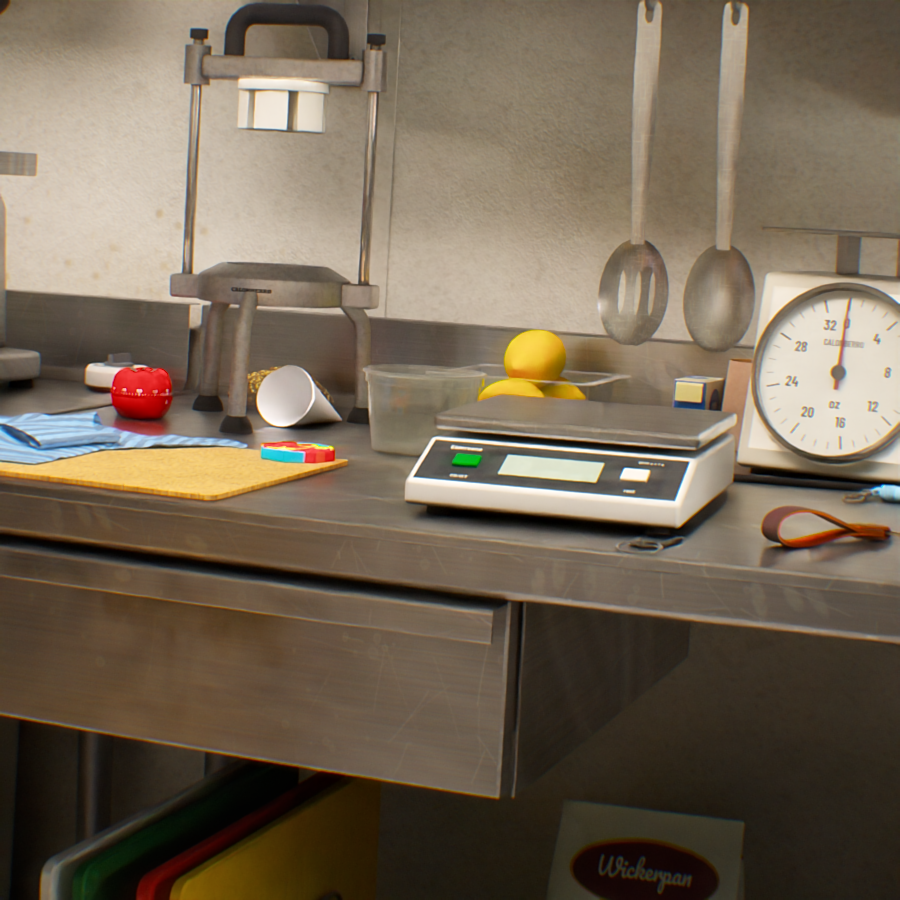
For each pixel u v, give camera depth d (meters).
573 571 1.434
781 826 2.174
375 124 2.060
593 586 1.429
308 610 1.496
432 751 1.502
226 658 1.559
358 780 2.085
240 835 1.895
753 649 2.180
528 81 2.252
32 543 1.607
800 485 1.802
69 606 1.608
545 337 2.079
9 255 2.494
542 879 2.272
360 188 2.326
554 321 2.250
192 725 1.572
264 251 2.371
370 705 1.518
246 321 1.993
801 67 2.145
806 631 1.378
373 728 1.518
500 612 1.480
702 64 2.182
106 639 1.596
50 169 2.470
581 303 2.238
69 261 2.464
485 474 1.539
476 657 1.487
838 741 2.150
